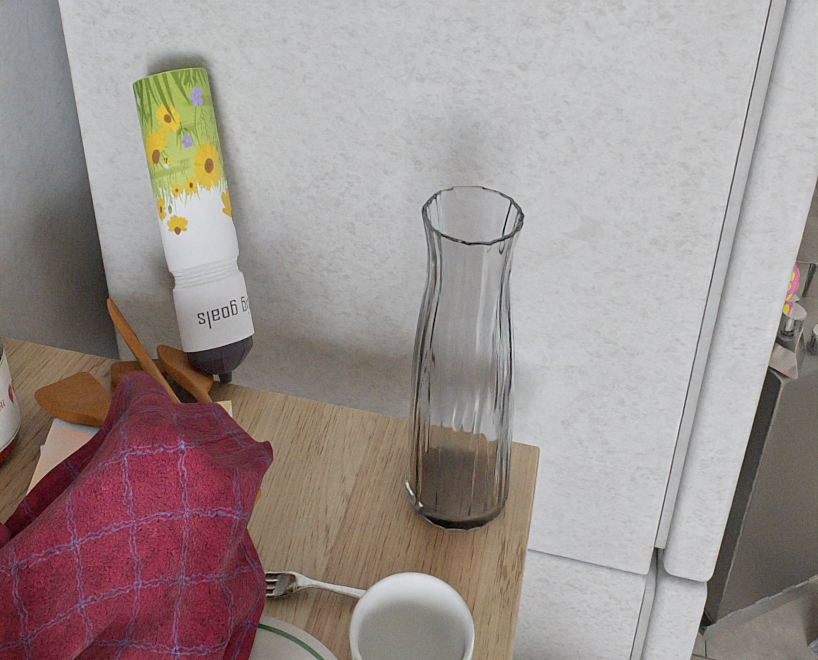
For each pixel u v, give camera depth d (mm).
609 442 850
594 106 700
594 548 919
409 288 821
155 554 540
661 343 786
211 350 742
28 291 878
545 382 835
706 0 643
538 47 688
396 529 660
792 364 1475
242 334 750
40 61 851
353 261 822
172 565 540
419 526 663
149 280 890
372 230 801
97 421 683
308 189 797
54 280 919
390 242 803
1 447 685
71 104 910
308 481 693
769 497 1593
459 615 549
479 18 688
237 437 628
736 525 1616
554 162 729
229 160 802
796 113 666
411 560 640
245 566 563
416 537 655
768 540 1663
